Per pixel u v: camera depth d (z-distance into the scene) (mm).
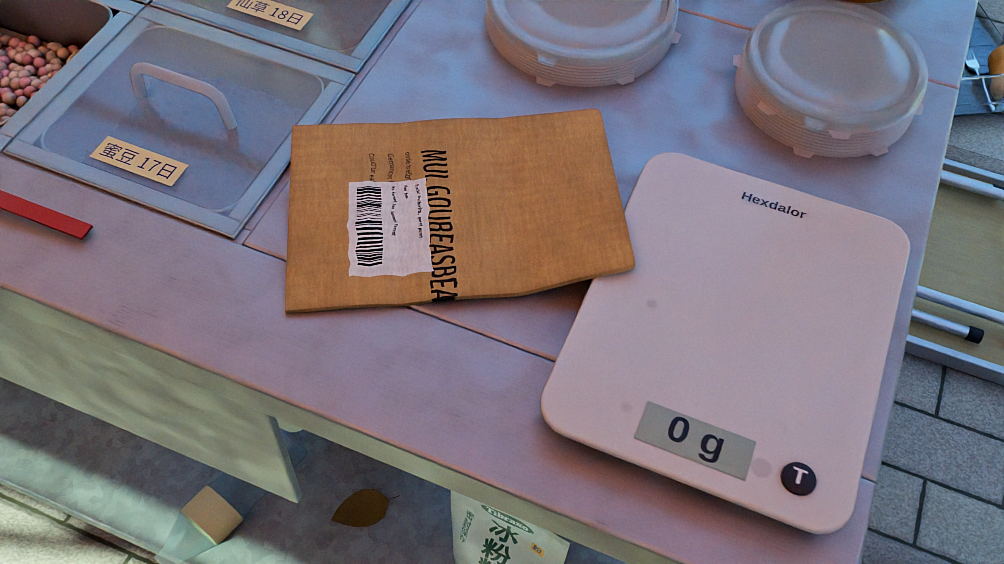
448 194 618
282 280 584
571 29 692
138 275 583
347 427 531
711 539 498
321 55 700
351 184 622
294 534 1151
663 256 581
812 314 560
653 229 592
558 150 641
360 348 558
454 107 673
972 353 1566
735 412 521
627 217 597
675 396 526
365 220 604
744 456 506
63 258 588
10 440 1210
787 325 555
